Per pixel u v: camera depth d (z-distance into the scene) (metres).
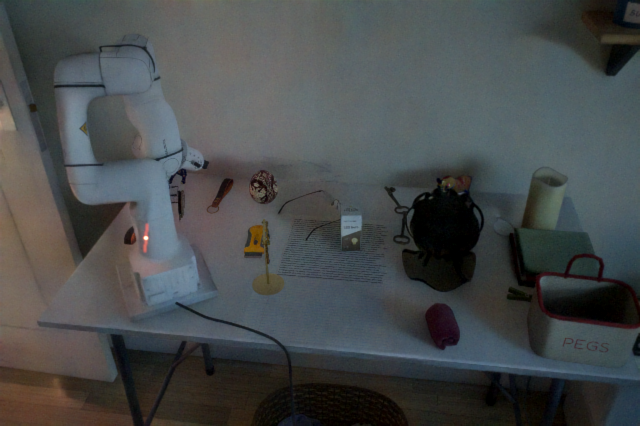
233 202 1.517
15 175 1.550
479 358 1.070
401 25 1.353
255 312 1.177
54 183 1.567
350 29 1.374
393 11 1.338
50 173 1.546
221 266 1.300
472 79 1.400
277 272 1.280
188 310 1.160
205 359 1.970
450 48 1.366
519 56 1.354
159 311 1.173
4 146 1.502
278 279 1.255
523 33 1.324
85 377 1.999
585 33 1.305
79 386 1.986
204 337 1.128
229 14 1.395
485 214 1.456
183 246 1.211
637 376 1.031
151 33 1.450
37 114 1.473
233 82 1.492
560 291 1.120
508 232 1.392
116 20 1.444
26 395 1.958
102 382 1.999
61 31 1.481
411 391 1.950
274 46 1.424
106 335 2.096
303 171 1.610
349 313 1.171
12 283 1.797
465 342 1.103
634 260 1.619
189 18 1.415
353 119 1.502
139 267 1.156
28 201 1.593
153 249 1.155
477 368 1.068
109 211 1.788
